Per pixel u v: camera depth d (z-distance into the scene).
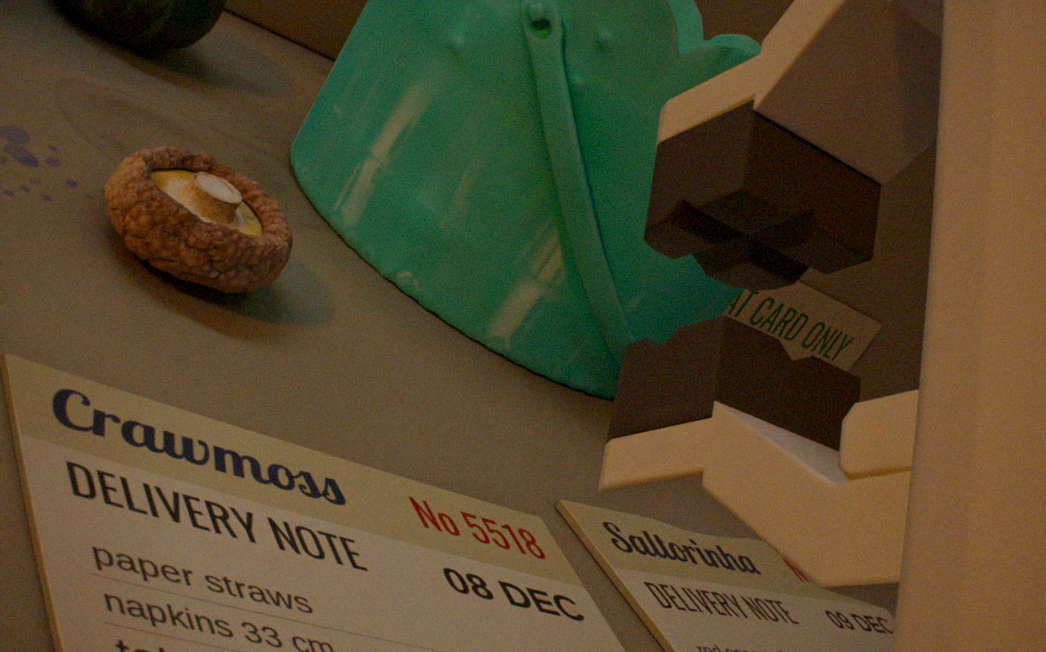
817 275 0.970
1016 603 0.072
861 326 1.024
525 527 0.342
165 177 0.353
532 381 0.447
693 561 0.389
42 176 0.350
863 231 0.132
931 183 0.971
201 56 0.538
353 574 0.274
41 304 0.294
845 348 1.031
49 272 0.309
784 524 0.102
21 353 0.272
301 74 0.610
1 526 0.222
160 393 0.294
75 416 0.260
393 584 0.280
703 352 0.120
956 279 0.085
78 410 0.262
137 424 0.272
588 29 0.405
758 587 0.402
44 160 0.360
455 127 0.426
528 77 0.414
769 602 0.397
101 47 0.472
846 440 0.099
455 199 0.431
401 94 0.437
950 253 0.086
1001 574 0.073
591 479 0.405
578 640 0.307
